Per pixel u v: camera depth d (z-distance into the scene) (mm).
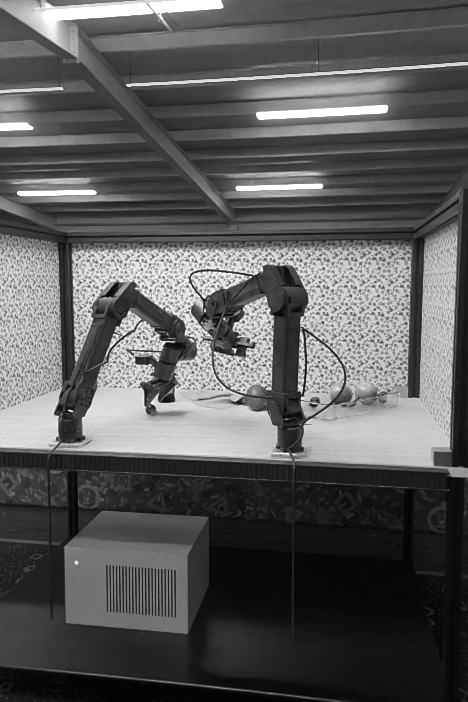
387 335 2284
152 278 2410
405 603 2006
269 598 2032
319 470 1416
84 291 2461
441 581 2636
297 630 1847
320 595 2053
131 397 2262
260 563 2285
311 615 1930
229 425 1807
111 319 1655
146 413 1978
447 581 1434
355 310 2293
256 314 2356
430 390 1990
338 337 2314
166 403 2145
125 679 1632
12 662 1702
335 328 2312
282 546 2802
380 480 1395
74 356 2490
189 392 2354
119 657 1718
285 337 1457
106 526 2016
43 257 2301
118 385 2478
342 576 2186
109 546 1862
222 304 1628
